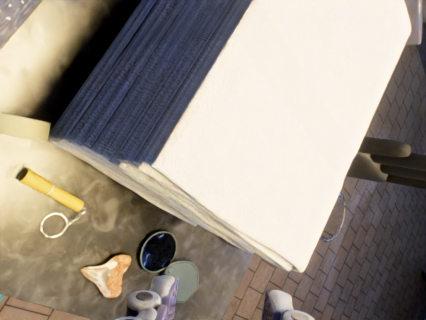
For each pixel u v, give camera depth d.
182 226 0.567
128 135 0.297
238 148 0.288
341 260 3.355
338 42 0.357
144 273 0.533
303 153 0.350
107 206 0.474
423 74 3.920
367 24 0.389
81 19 0.412
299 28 0.313
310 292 3.064
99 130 0.329
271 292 0.187
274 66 0.302
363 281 3.785
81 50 0.418
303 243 0.377
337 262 3.307
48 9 0.388
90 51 0.425
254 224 0.318
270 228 0.334
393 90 3.482
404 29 0.455
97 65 0.417
